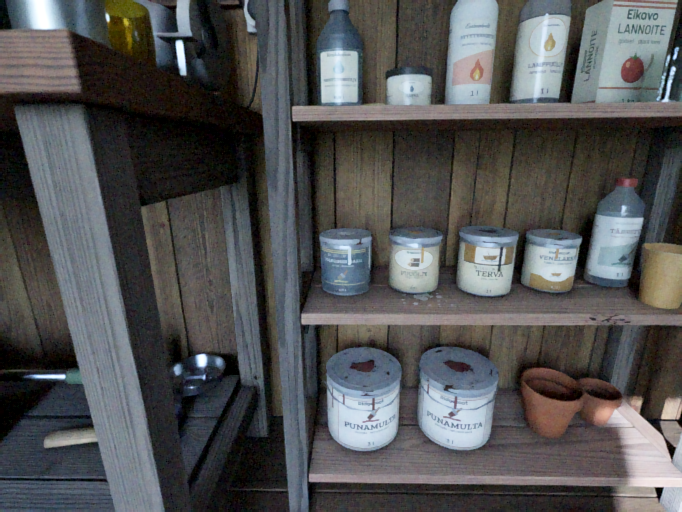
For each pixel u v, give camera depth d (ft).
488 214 2.991
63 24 1.082
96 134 1.114
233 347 3.407
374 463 2.626
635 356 3.335
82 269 1.201
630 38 2.125
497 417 3.070
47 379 2.813
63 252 1.185
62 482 2.196
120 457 1.426
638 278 2.749
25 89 0.922
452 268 3.027
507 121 2.022
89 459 2.361
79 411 2.806
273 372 3.476
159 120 1.603
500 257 2.327
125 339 1.273
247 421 2.936
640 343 3.296
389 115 1.859
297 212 2.102
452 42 2.180
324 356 3.412
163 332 3.379
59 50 0.894
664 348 3.305
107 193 1.164
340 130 2.667
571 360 3.363
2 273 3.245
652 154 2.777
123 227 1.245
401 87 2.094
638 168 2.858
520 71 2.147
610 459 2.641
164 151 1.644
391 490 2.848
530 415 2.889
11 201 3.054
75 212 1.145
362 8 2.588
